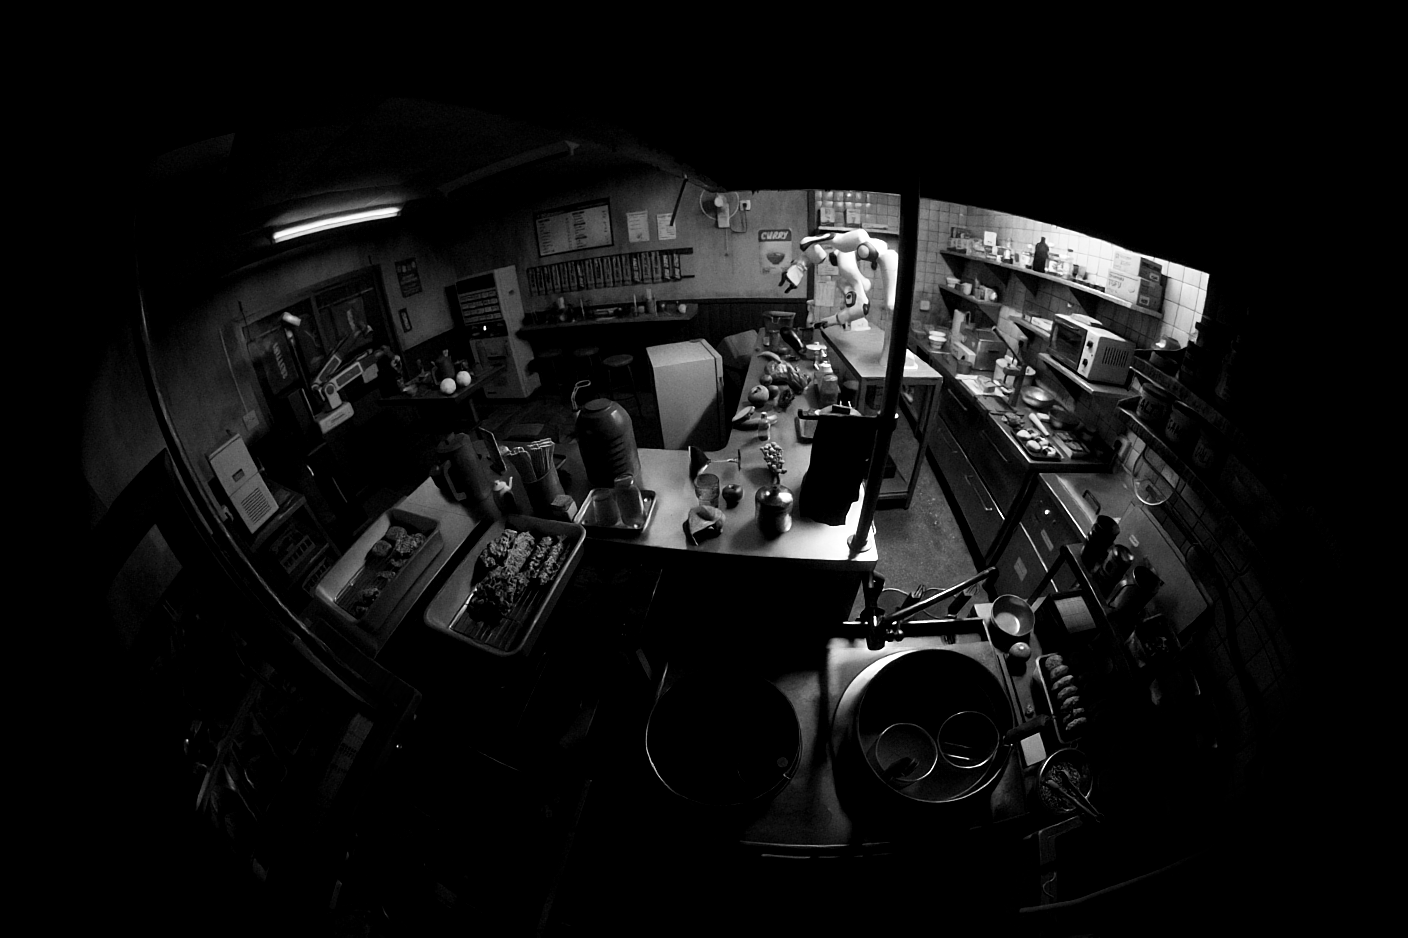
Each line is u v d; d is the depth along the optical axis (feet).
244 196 1.586
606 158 8.161
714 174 2.060
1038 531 4.112
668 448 8.626
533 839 1.248
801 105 2.228
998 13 1.211
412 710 1.130
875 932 1.344
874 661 2.734
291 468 6.043
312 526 6.602
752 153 2.507
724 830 1.638
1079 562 2.324
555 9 0.515
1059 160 1.906
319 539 4.724
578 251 11.156
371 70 0.191
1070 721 1.674
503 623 2.345
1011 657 2.500
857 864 2.227
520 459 2.959
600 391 13.822
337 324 7.665
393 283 9.171
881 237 9.624
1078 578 2.265
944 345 9.023
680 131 1.735
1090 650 2.171
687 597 3.324
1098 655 2.136
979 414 6.136
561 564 2.723
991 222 7.402
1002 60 1.559
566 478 3.648
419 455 10.377
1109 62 1.008
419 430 7.503
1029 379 6.116
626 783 3.311
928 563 6.145
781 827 1.634
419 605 2.314
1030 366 6.561
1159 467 1.957
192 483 0.362
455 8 0.276
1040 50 1.307
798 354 6.814
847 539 2.840
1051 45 1.258
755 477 3.646
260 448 5.003
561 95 0.546
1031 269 5.333
